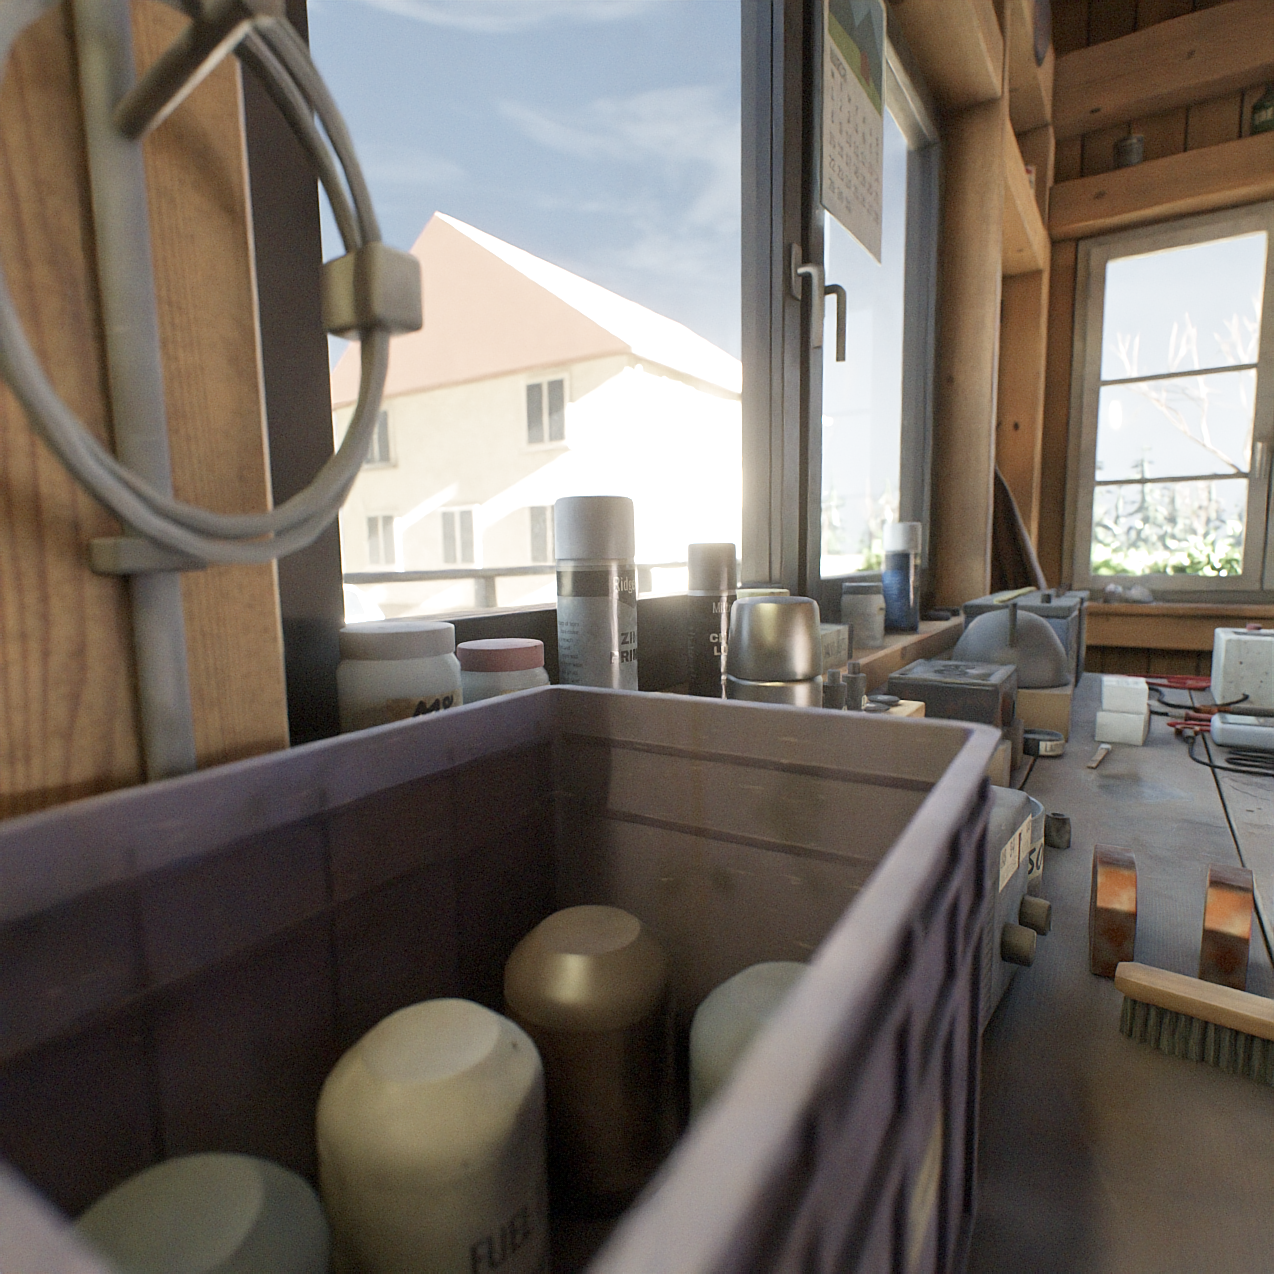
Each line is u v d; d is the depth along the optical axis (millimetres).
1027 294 2537
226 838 268
